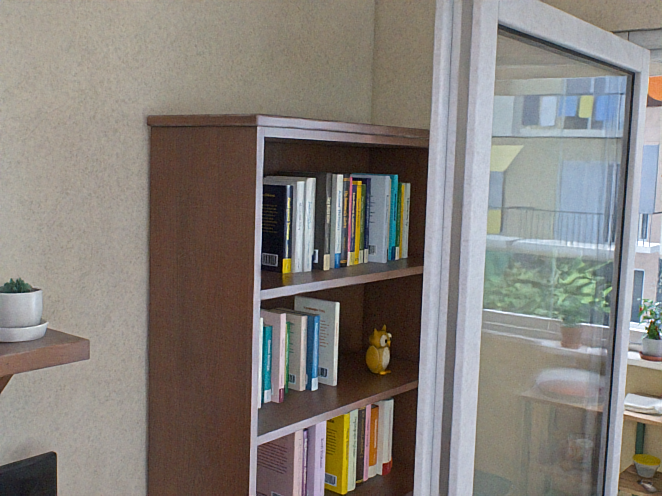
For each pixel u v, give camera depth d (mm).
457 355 1150
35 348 1251
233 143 1459
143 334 1661
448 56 1120
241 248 1463
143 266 1645
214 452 1547
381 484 1996
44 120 1441
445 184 1143
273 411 1658
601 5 1785
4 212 1398
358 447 1966
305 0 1952
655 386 3724
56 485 1426
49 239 1471
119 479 1648
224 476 1533
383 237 1925
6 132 1387
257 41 1838
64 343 1291
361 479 1985
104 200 1556
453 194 1135
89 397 1572
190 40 1685
